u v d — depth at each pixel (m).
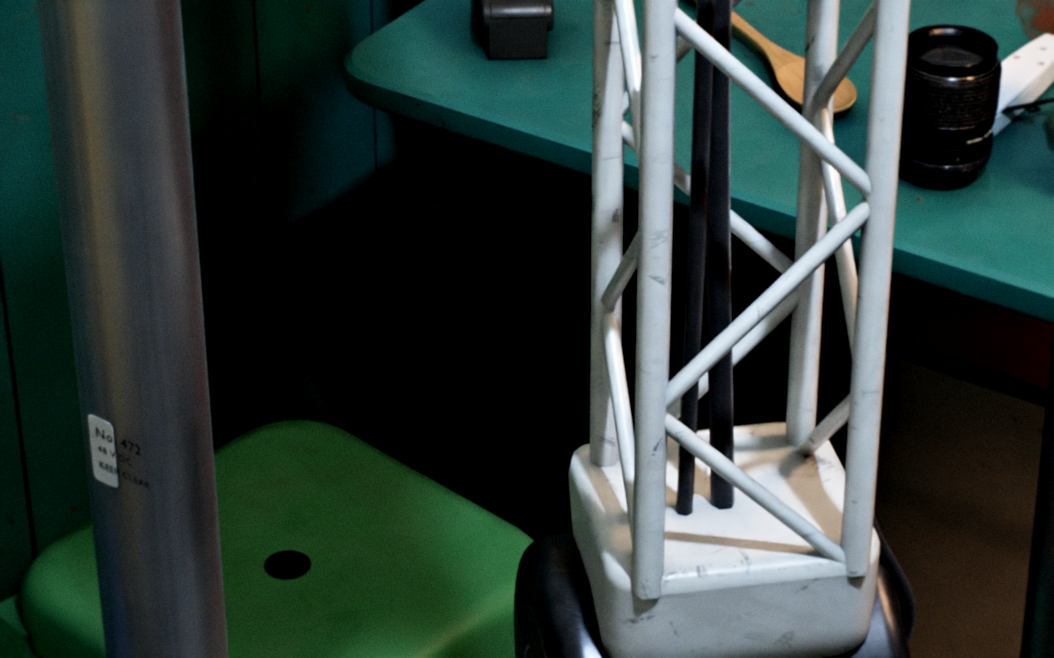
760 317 0.997
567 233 2.718
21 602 1.852
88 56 0.988
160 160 1.019
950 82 1.689
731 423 1.072
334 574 1.846
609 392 1.099
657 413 1.008
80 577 1.837
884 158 0.970
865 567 1.061
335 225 2.367
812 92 1.047
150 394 1.070
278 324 2.344
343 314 2.424
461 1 1.969
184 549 1.117
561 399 2.814
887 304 1.005
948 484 2.689
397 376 2.535
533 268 2.682
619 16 0.988
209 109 2.165
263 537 1.880
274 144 2.254
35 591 1.831
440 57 1.895
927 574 2.569
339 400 2.465
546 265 2.701
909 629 1.156
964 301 2.973
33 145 2.003
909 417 2.787
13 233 2.017
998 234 1.694
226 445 1.968
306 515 1.901
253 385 2.342
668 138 0.950
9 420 2.084
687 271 1.025
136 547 1.111
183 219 1.041
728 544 1.068
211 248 2.228
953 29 1.732
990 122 1.719
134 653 1.144
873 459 1.035
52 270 2.068
